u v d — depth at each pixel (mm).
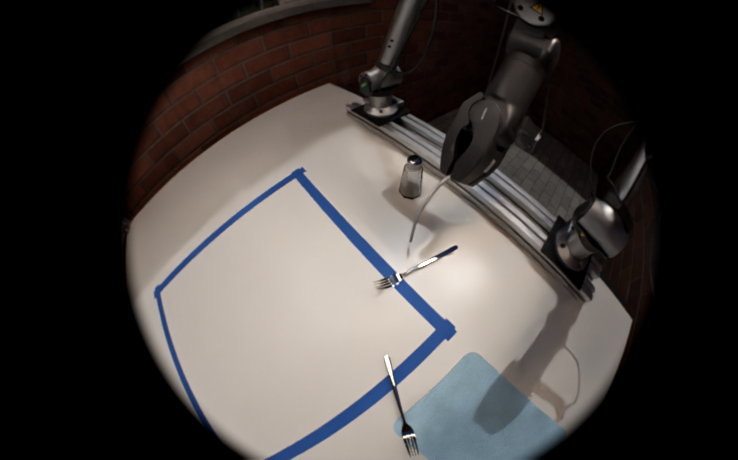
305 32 671
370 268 398
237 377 277
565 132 1894
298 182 500
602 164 1696
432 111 1889
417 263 405
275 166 531
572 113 1672
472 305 365
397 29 326
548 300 364
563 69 1412
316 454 221
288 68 766
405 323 350
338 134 595
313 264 399
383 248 419
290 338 328
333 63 909
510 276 392
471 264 405
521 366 303
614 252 251
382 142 576
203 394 241
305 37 693
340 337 335
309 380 293
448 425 256
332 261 403
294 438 233
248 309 346
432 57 1335
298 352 316
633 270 590
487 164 268
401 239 429
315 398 278
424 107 1759
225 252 402
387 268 399
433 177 513
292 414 257
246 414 241
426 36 1130
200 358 280
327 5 596
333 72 954
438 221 452
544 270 397
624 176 240
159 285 341
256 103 781
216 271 378
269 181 504
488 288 381
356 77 1080
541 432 224
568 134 1876
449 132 269
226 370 279
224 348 301
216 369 276
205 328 314
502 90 218
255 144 587
